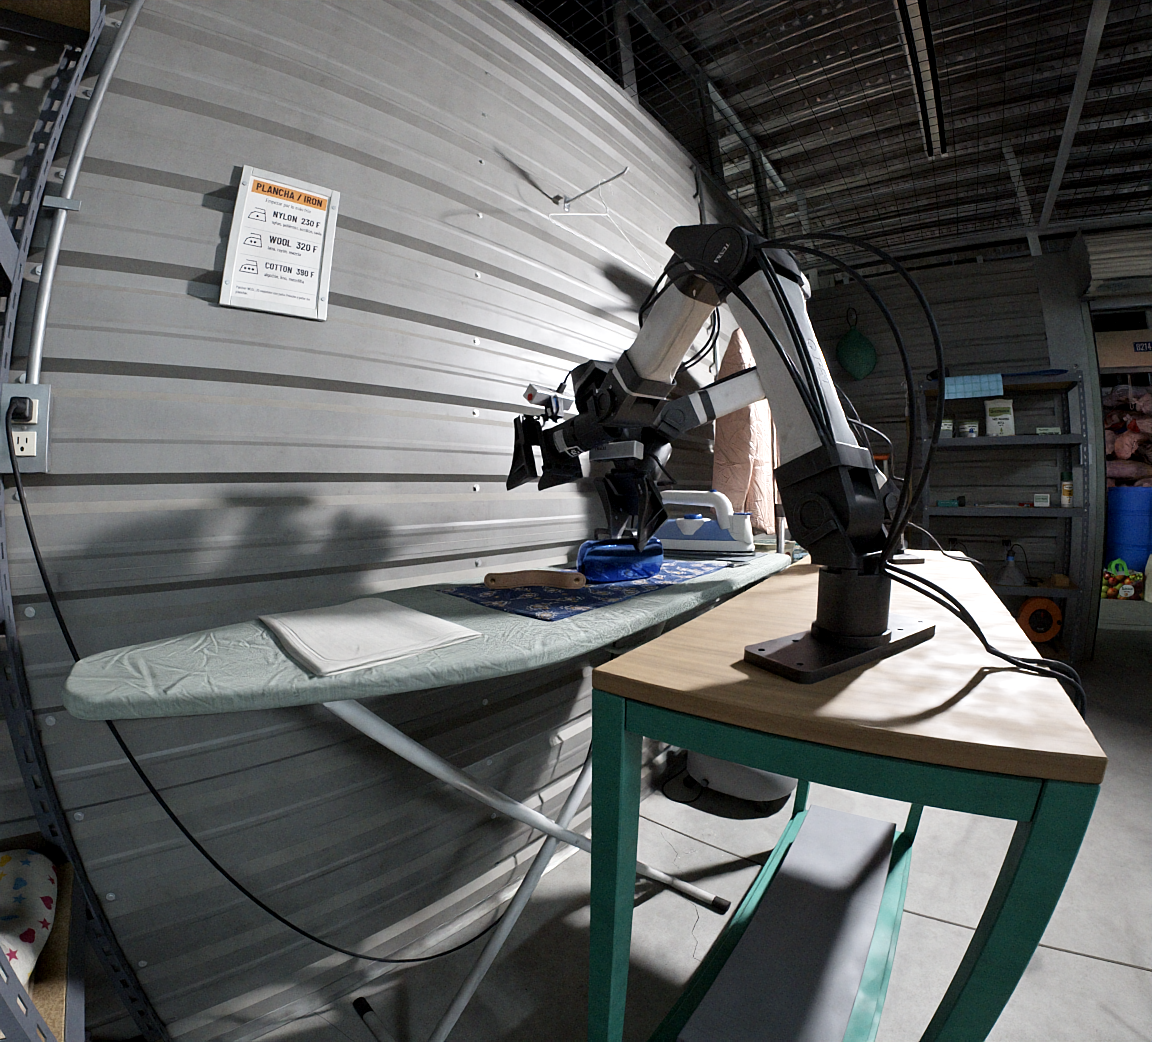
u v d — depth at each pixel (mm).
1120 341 2480
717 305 500
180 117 478
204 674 323
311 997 591
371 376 754
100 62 360
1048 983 439
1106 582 2789
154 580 513
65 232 389
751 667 331
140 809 474
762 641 390
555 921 884
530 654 434
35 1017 149
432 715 866
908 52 1062
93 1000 339
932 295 2354
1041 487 2009
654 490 744
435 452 853
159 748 497
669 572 839
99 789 426
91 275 436
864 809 1163
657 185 1445
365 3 658
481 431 929
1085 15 932
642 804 1355
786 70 1833
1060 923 548
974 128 1856
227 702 303
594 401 622
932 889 784
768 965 524
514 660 424
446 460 871
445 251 854
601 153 1211
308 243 647
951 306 2281
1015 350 2042
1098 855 668
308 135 624
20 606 389
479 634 468
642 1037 571
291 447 660
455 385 880
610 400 596
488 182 914
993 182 2341
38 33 277
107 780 436
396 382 789
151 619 510
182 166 487
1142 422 3119
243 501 617
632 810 346
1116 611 2433
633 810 347
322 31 610
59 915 283
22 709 341
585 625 514
